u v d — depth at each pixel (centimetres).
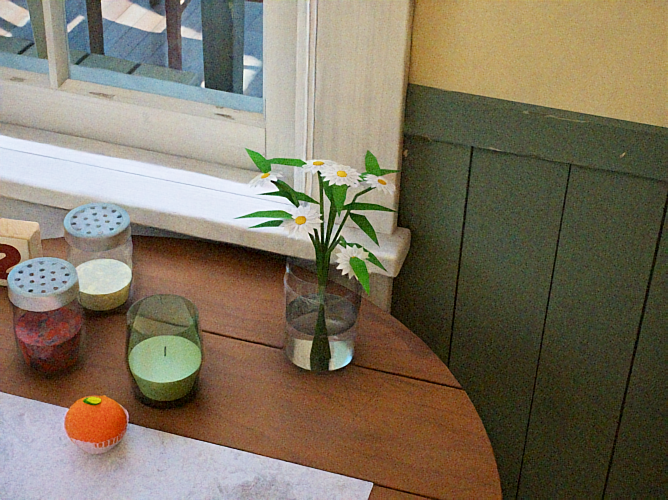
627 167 115.1
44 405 109.9
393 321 121.1
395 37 113.4
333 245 107.6
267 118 130.4
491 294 127.9
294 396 112.1
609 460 135.0
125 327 119.1
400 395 112.7
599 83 112.2
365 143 120.3
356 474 104.6
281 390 112.7
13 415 108.8
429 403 111.9
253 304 122.5
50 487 102.2
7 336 117.4
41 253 123.7
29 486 102.2
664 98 111.2
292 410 110.6
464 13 112.4
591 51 110.9
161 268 126.7
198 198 129.2
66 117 138.0
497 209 122.3
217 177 132.6
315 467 105.2
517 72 114.0
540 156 117.1
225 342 117.8
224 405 110.8
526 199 120.8
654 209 117.4
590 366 129.1
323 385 113.4
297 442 107.4
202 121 133.0
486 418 136.9
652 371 127.2
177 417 109.4
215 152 134.7
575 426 133.9
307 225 104.0
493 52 113.6
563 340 128.4
